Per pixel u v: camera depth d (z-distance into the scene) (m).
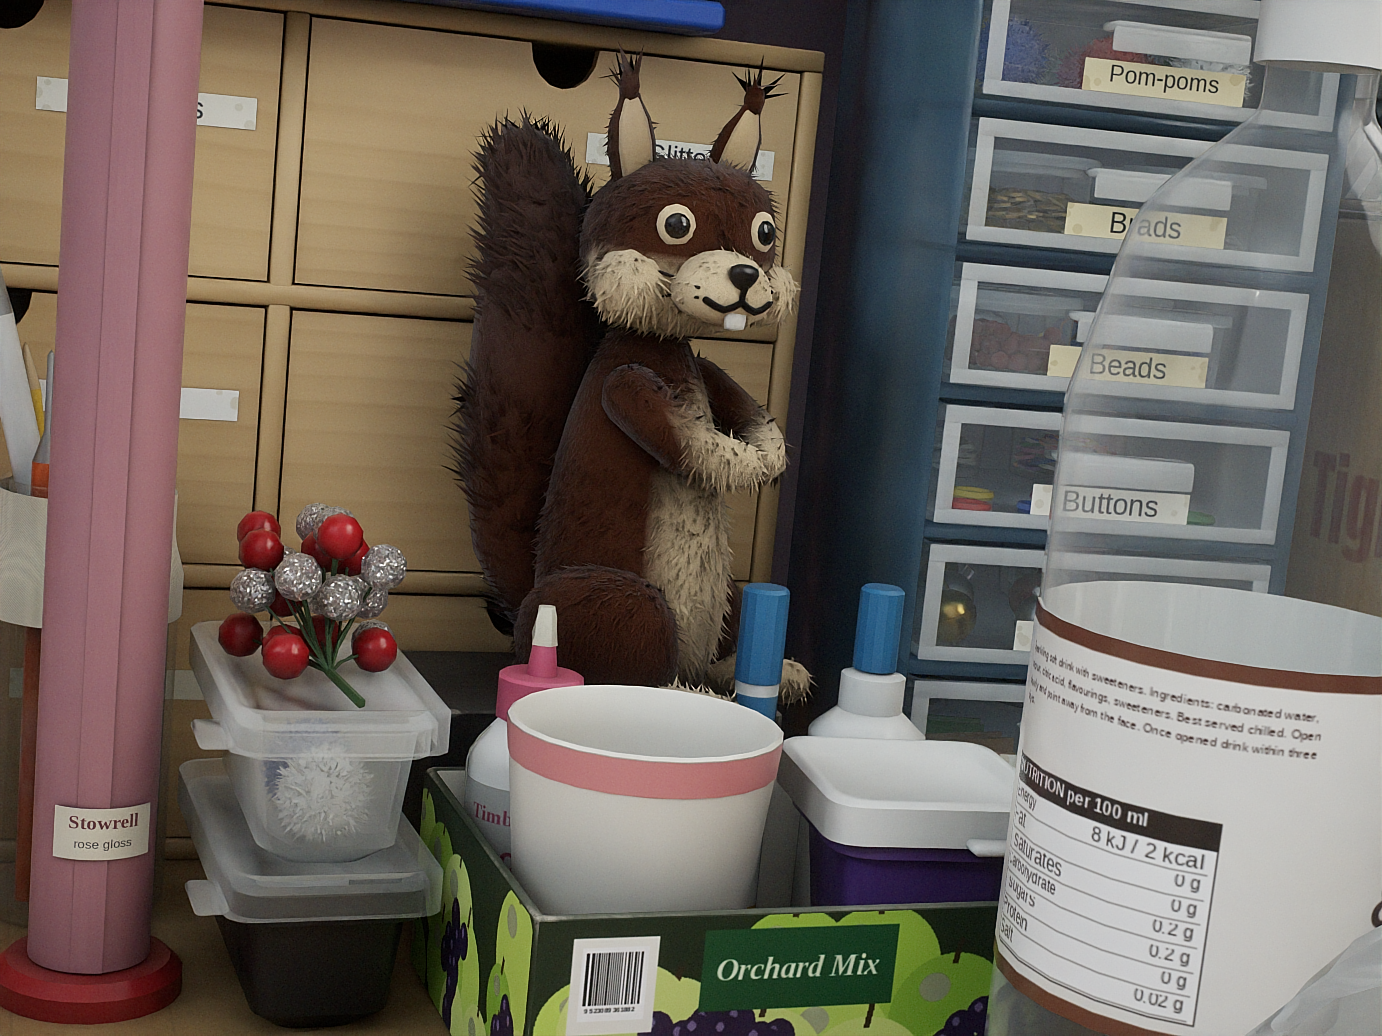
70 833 0.625
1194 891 0.486
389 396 0.770
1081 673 0.502
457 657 0.774
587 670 0.689
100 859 0.627
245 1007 0.650
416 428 0.776
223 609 0.765
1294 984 0.488
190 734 0.770
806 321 1.094
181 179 0.607
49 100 0.714
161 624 0.631
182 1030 0.629
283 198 0.744
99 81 0.592
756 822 0.604
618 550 0.695
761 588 0.696
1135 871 0.492
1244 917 0.485
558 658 0.693
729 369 0.811
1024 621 0.754
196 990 0.659
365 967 0.632
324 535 0.643
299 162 0.744
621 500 0.695
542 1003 0.565
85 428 0.607
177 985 0.652
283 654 0.637
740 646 0.699
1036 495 0.746
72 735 0.622
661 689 0.656
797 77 0.798
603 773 0.580
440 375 0.775
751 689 0.698
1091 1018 0.502
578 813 0.585
